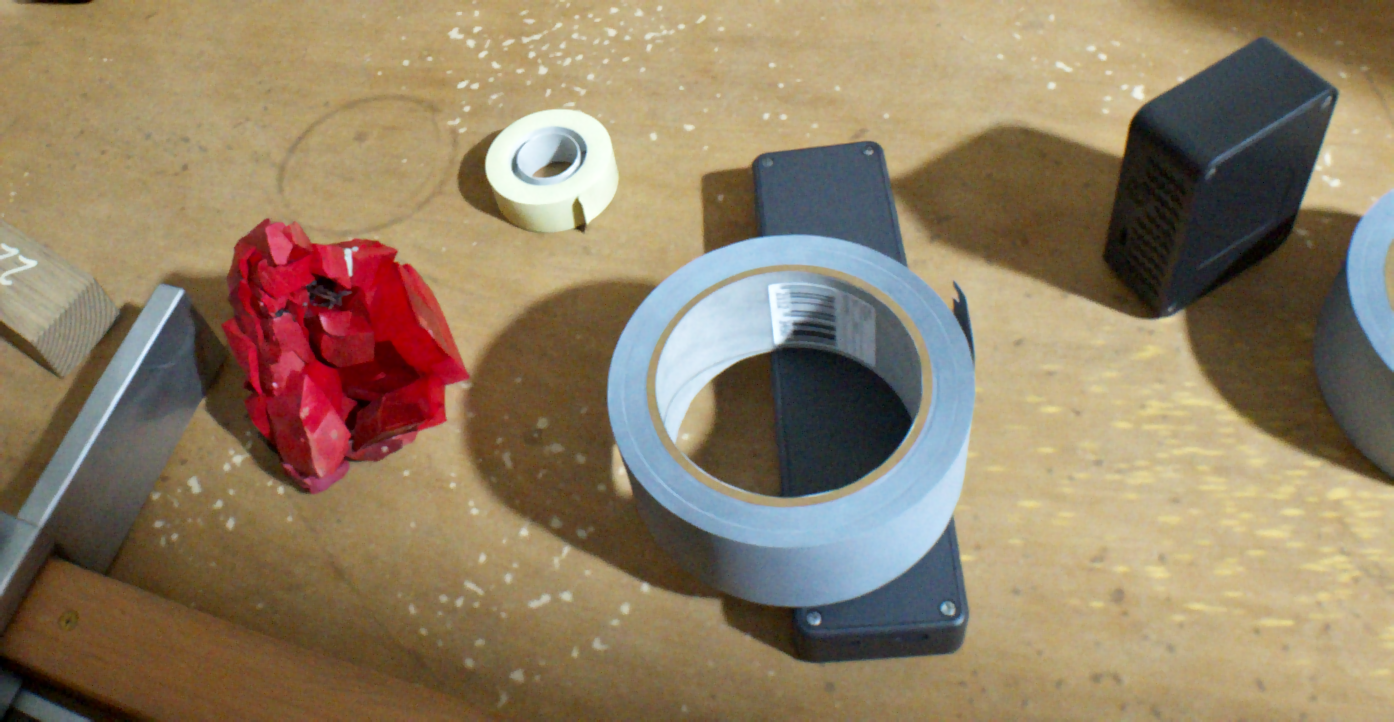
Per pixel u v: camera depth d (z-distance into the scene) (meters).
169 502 0.461
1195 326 0.392
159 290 0.477
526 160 0.529
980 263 0.439
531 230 0.512
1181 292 0.388
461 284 0.503
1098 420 0.380
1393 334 0.322
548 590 0.395
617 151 0.533
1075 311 0.412
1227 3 0.493
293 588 0.420
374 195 0.555
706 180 0.507
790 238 0.387
